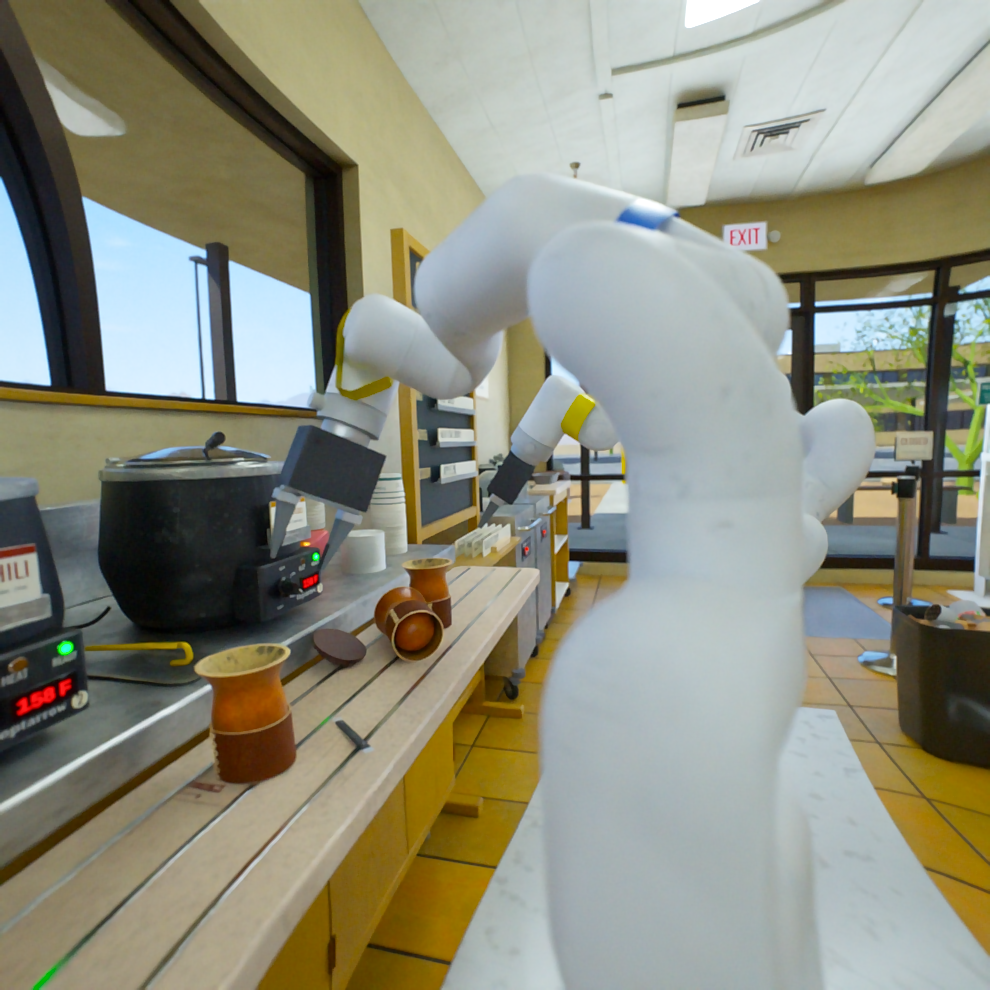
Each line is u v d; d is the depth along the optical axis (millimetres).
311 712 781
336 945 1060
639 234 262
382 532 1375
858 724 2304
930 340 4278
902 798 1854
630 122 3209
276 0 1824
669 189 3890
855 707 2447
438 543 2602
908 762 2044
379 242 2509
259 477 962
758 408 249
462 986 505
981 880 1608
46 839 563
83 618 1025
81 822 587
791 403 261
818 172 3880
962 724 2034
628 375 261
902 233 4147
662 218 387
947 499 7410
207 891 467
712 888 197
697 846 197
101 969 428
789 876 257
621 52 2624
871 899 602
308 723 750
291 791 599
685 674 199
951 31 2886
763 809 193
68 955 441
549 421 917
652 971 208
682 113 3014
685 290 245
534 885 614
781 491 256
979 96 3200
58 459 1116
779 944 200
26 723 564
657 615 215
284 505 632
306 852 506
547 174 372
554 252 281
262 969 429
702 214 4465
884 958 553
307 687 862
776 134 3370
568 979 237
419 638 947
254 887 467
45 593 618
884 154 3644
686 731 196
